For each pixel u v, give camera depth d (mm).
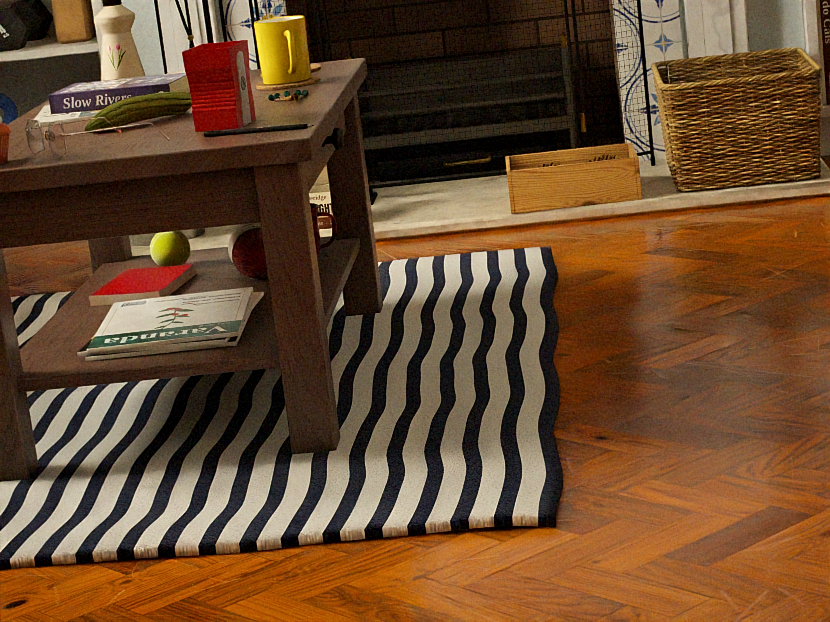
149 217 2703
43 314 3775
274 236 2678
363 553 2362
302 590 2270
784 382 2832
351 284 3470
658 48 4424
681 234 3846
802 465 2484
